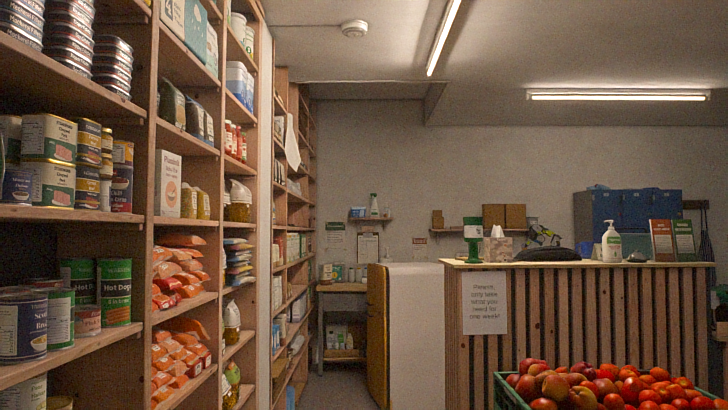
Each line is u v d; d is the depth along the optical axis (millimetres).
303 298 4072
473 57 3076
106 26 1175
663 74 3377
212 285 1715
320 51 2972
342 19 2522
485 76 3453
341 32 2688
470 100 4088
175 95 1379
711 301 2253
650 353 2205
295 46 2890
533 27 2615
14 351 756
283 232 3166
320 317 4482
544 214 4986
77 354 869
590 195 4588
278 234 3166
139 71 1167
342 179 5032
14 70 802
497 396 1626
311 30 2660
